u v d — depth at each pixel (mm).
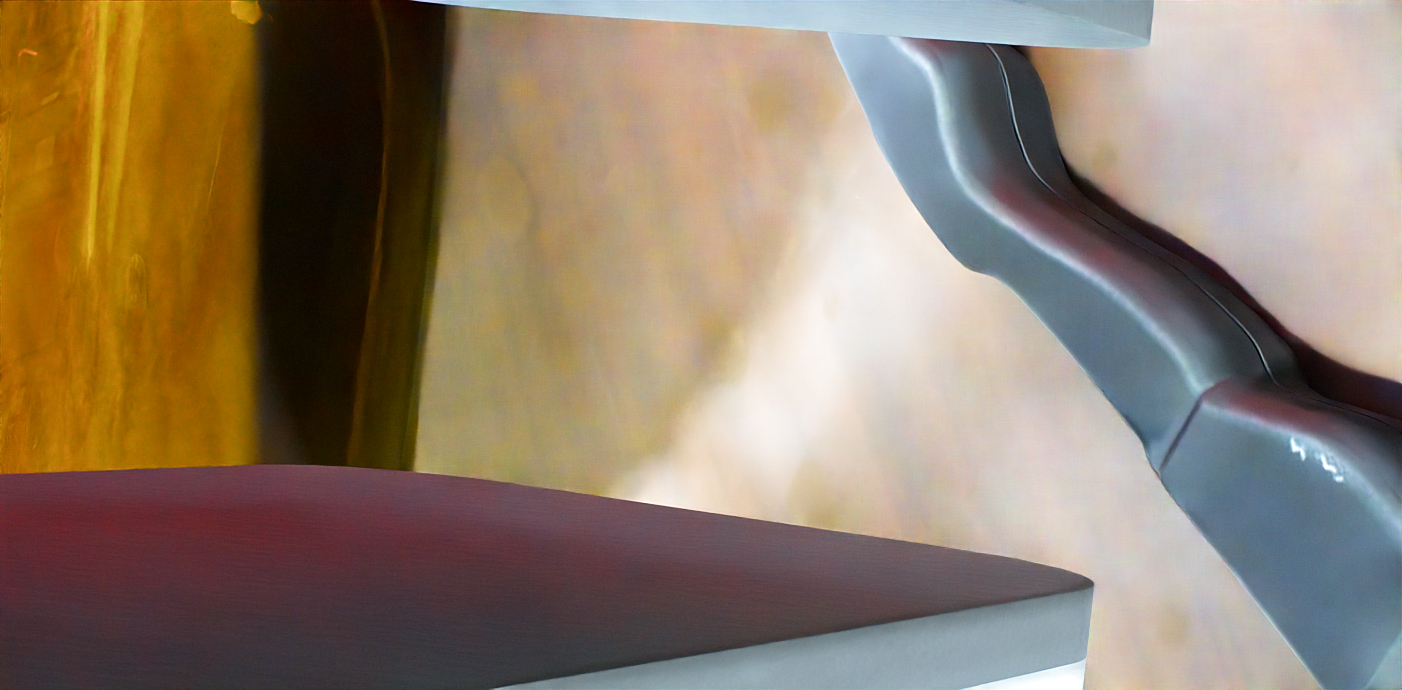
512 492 76
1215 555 201
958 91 212
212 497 68
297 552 59
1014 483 218
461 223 282
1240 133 203
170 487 69
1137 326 193
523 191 274
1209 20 207
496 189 278
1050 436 215
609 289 261
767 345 243
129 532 59
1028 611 64
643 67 261
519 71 277
